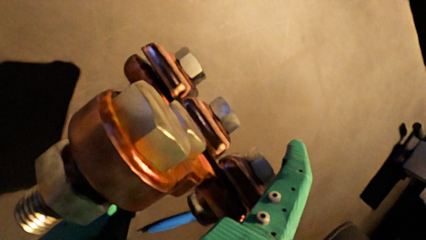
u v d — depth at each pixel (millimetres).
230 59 201
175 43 177
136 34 163
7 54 134
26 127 155
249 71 213
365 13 245
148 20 162
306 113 266
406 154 429
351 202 416
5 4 124
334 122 295
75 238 69
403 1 264
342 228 429
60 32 142
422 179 421
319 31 228
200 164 83
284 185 85
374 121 339
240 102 222
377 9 250
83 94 163
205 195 99
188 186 70
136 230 232
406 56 312
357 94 294
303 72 240
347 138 323
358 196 420
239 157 111
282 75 230
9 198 168
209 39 186
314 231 397
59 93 156
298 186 84
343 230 429
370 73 289
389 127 369
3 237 177
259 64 214
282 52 219
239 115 228
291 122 261
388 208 532
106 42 156
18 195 170
